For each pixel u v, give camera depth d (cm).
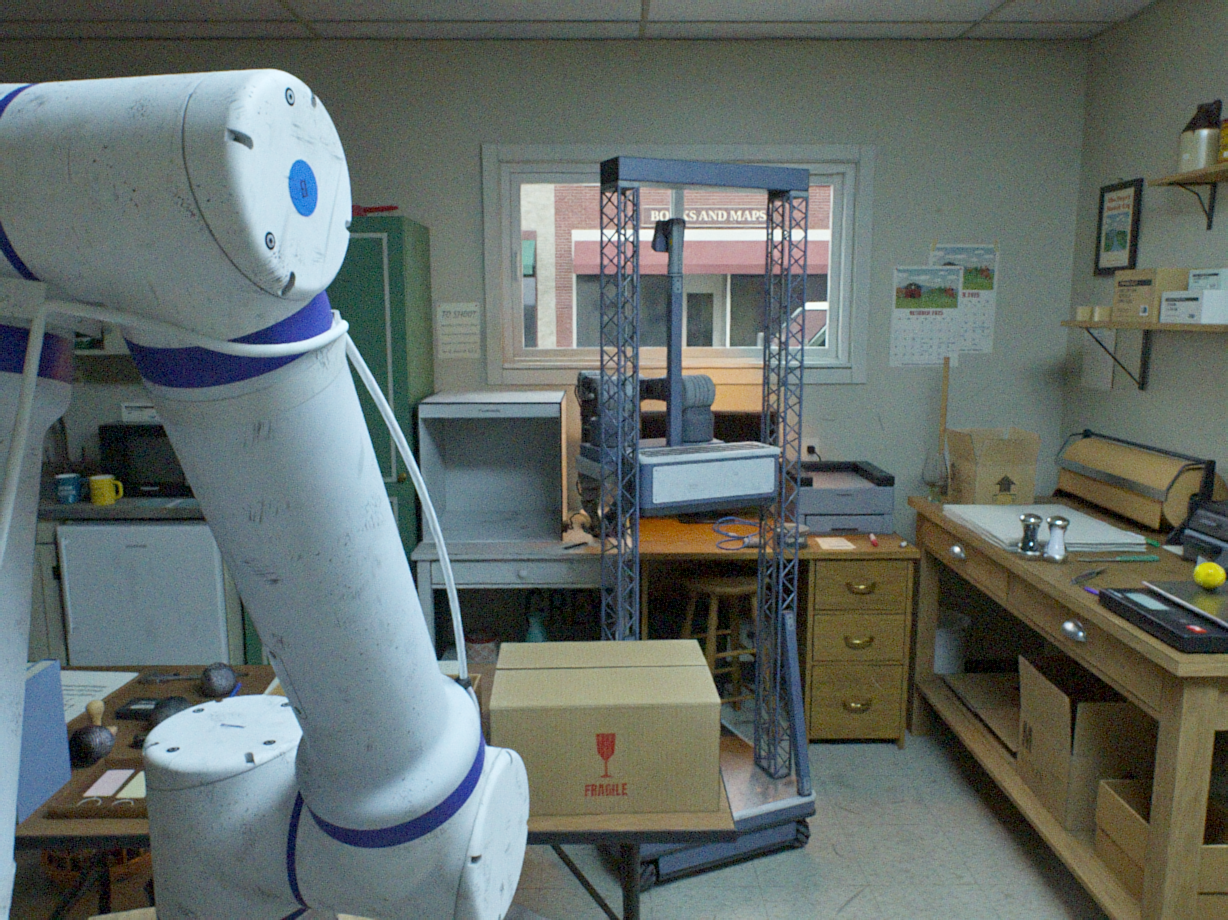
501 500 379.4
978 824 287.5
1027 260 369.6
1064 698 241.3
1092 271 355.4
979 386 377.4
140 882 259.4
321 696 67.3
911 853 272.3
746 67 356.8
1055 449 381.9
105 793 154.8
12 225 47.8
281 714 92.1
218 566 323.0
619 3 313.6
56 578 323.4
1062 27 341.4
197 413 53.1
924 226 367.0
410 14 324.6
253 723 90.1
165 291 48.7
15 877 261.9
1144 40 320.9
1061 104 360.3
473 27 339.8
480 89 356.9
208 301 49.4
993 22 333.8
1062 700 242.6
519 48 354.7
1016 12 323.8
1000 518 290.2
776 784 276.1
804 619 333.1
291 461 56.1
